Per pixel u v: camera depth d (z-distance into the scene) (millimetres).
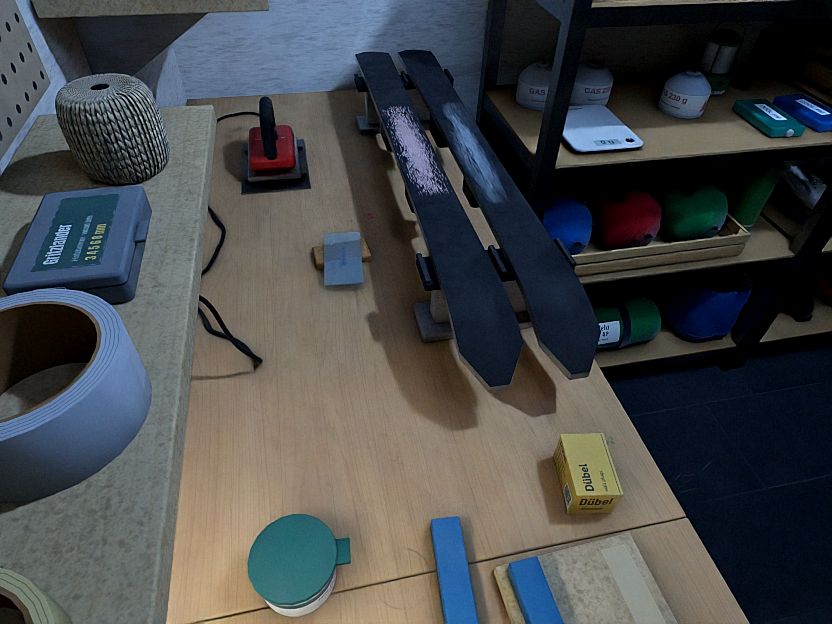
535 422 685
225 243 928
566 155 1225
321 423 675
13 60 469
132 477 272
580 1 959
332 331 788
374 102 1088
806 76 1575
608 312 1732
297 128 1239
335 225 974
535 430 676
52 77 610
